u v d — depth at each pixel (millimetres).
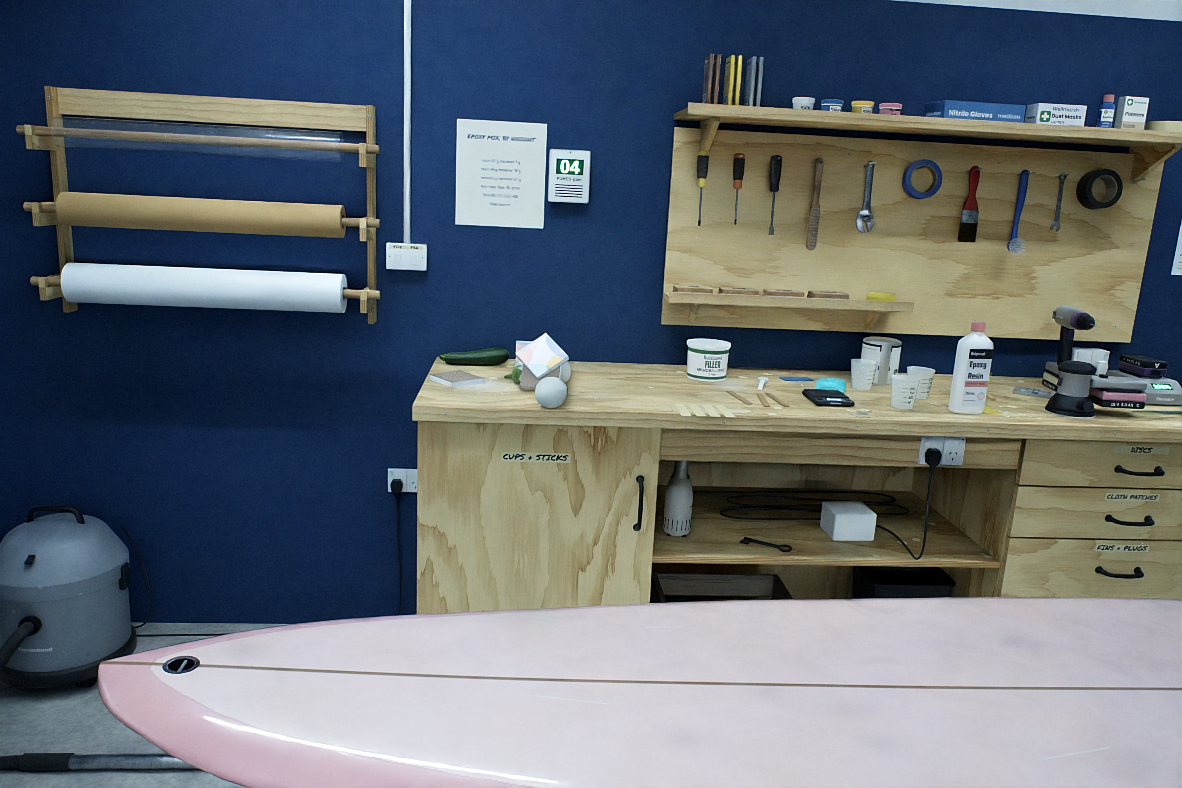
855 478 2934
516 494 2231
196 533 2819
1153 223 2826
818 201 2653
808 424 2236
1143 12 2673
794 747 830
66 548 2397
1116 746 863
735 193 2673
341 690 861
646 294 2754
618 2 2554
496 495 2228
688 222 2682
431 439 2182
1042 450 2314
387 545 2877
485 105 2590
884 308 2676
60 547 2391
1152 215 2788
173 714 810
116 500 2775
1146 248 2811
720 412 2232
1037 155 2717
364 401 2763
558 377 2348
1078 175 2741
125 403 2708
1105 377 2401
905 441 2299
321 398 2750
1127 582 2423
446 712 842
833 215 2711
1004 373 2904
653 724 849
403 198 2633
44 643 2389
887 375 2654
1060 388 2415
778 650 1005
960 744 852
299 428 2767
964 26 2643
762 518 2619
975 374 2320
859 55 2639
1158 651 1055
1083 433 2299
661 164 2667
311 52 2522
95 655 2469
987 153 2704
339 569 2883
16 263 2591
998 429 2278
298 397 2744
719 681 931
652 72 2605
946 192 2721
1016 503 2343
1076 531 2376
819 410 2308
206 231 2466
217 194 2590
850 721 876
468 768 771
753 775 788
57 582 2362
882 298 2686
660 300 2762
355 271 2670
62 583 2367
